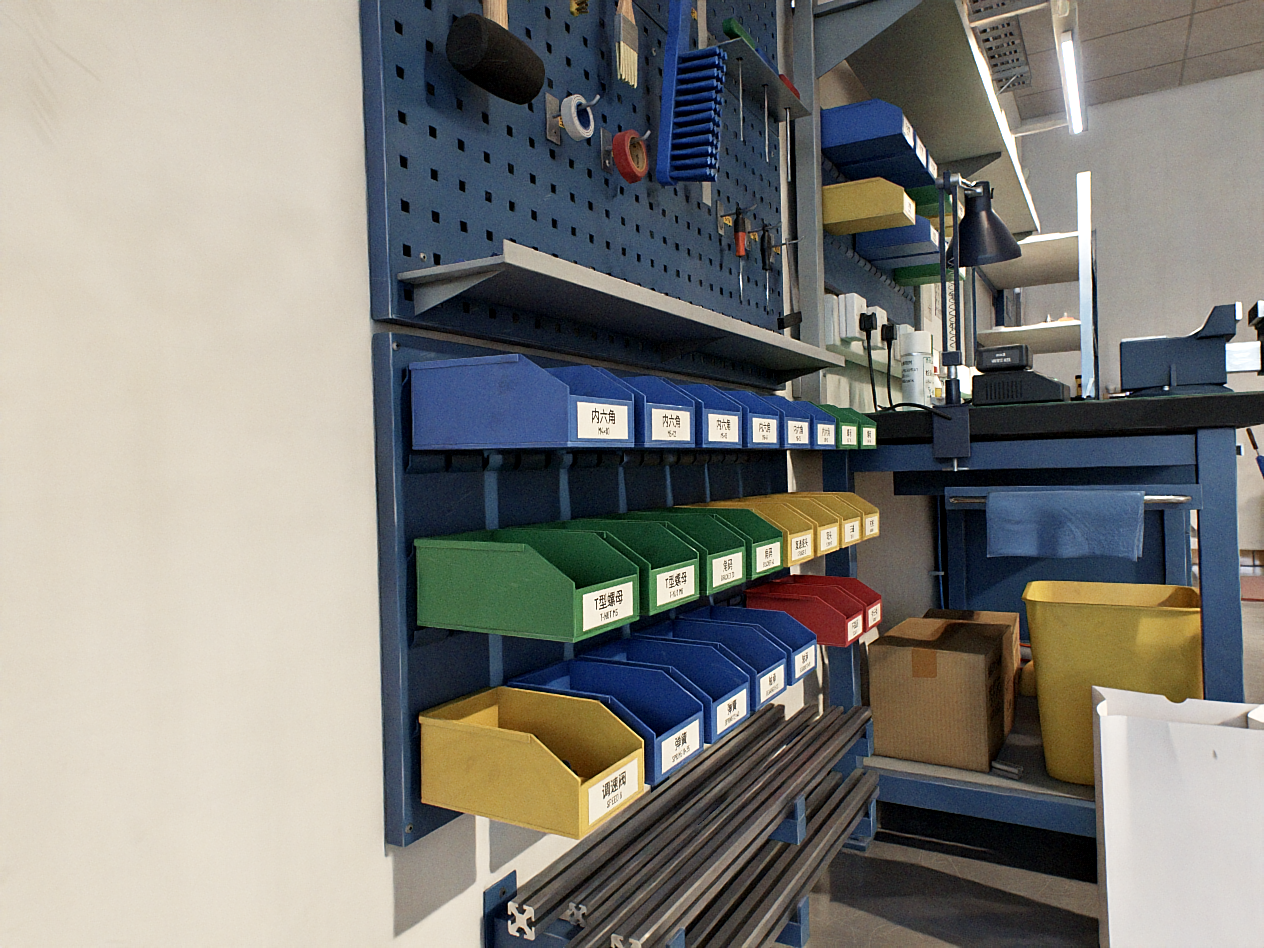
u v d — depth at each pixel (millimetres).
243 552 626
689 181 1128
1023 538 1424
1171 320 5608
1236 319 1424
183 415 589
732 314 1380
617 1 1079
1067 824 1479
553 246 942
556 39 958
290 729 658
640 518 1024
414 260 754
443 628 764
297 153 676
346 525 709
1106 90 5586
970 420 1500
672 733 796
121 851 548
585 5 925
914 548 2658
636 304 874
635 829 987
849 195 1695
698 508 1122
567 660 928
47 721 513
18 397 503
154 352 573
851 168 1842
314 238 688
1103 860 1267
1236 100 5434
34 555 508
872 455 1628
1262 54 5182
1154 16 4671
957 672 1649
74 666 526
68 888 521
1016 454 1507
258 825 632
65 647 522
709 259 1360
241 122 634
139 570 560
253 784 629
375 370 735
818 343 1660
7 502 497
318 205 693
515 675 864
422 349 760
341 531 704
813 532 1197
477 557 702
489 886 857
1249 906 1115
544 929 826
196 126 604
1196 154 5535
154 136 577
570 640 659
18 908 499
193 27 604
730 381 1386
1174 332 5601
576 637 661
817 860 1165
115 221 553
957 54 1844
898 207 1650
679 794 1089
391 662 732
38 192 516
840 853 1619
